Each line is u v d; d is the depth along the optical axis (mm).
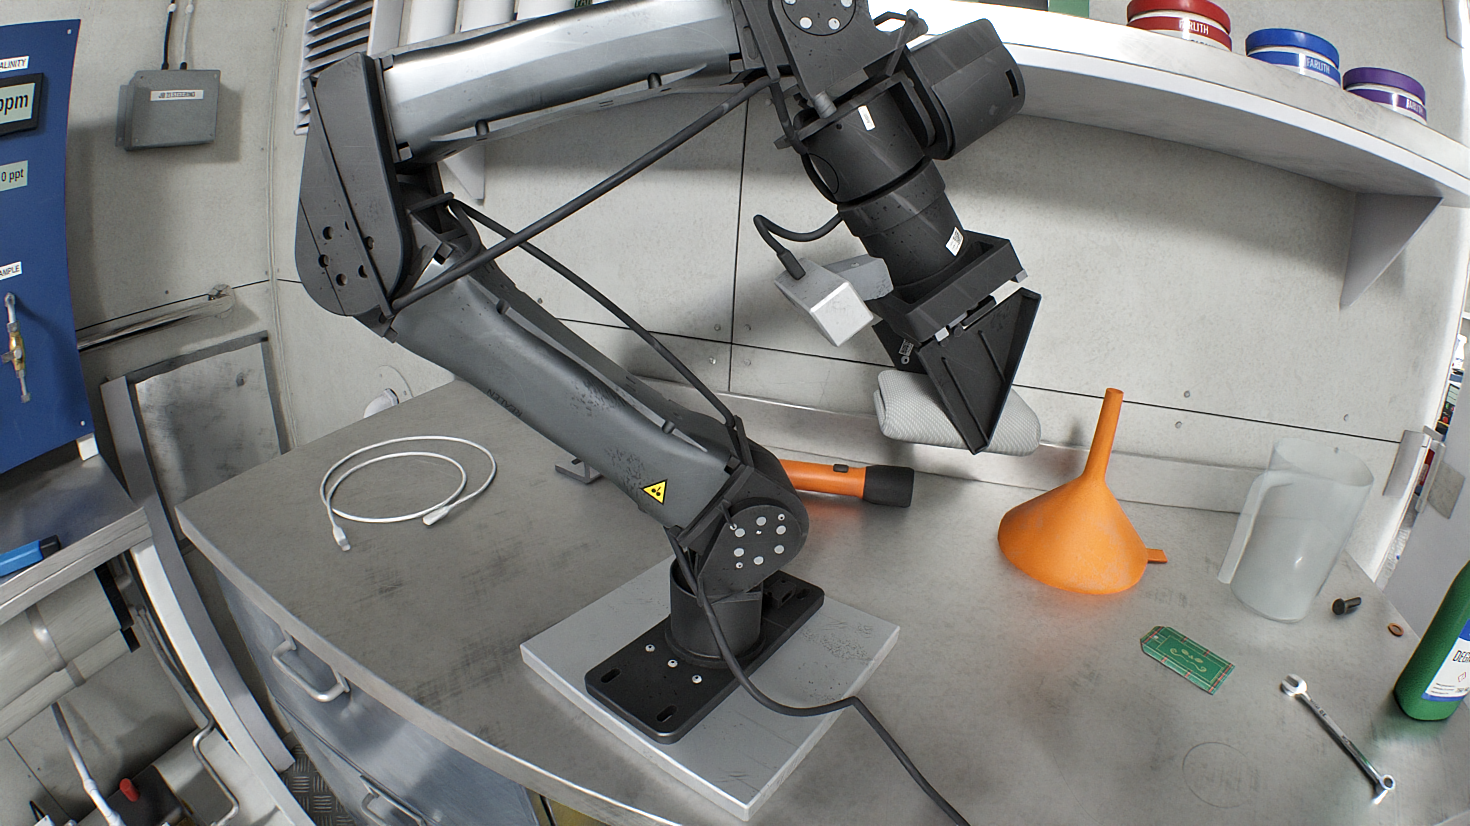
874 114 287
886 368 722
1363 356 545
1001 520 594
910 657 412
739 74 279
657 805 271
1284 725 293
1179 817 243
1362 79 351
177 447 774
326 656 334
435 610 394
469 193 775
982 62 291
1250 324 588
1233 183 556
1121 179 595
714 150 708
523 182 788
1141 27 406
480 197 799
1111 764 297
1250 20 495
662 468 312
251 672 858
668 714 320
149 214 669
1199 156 561
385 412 735
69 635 290
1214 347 608
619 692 323
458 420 744
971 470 708
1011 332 330
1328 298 548
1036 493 682
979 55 291
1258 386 601
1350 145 323
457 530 505
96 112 481
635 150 734
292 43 863
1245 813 230
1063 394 673
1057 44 377
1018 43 384
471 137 249
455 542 486
